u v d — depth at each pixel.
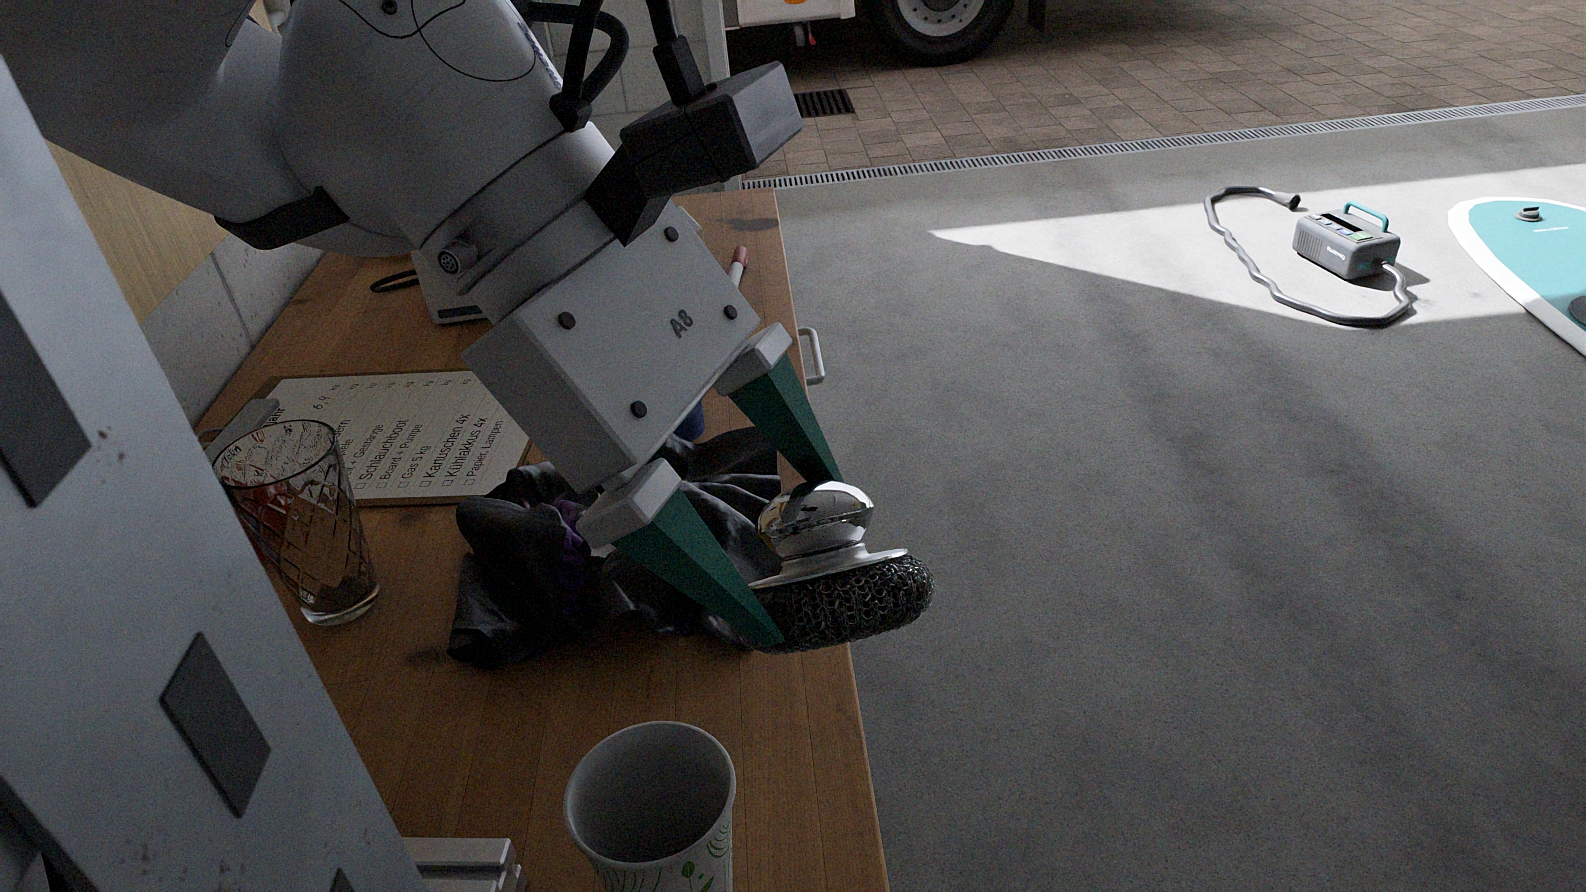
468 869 0.518
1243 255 2.938
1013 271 3.024
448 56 0.315
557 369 0.326
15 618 0.071
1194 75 4.485
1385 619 1.777
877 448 2.328
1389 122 3.804
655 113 0.312
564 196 0.331
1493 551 1.893
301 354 1.087
